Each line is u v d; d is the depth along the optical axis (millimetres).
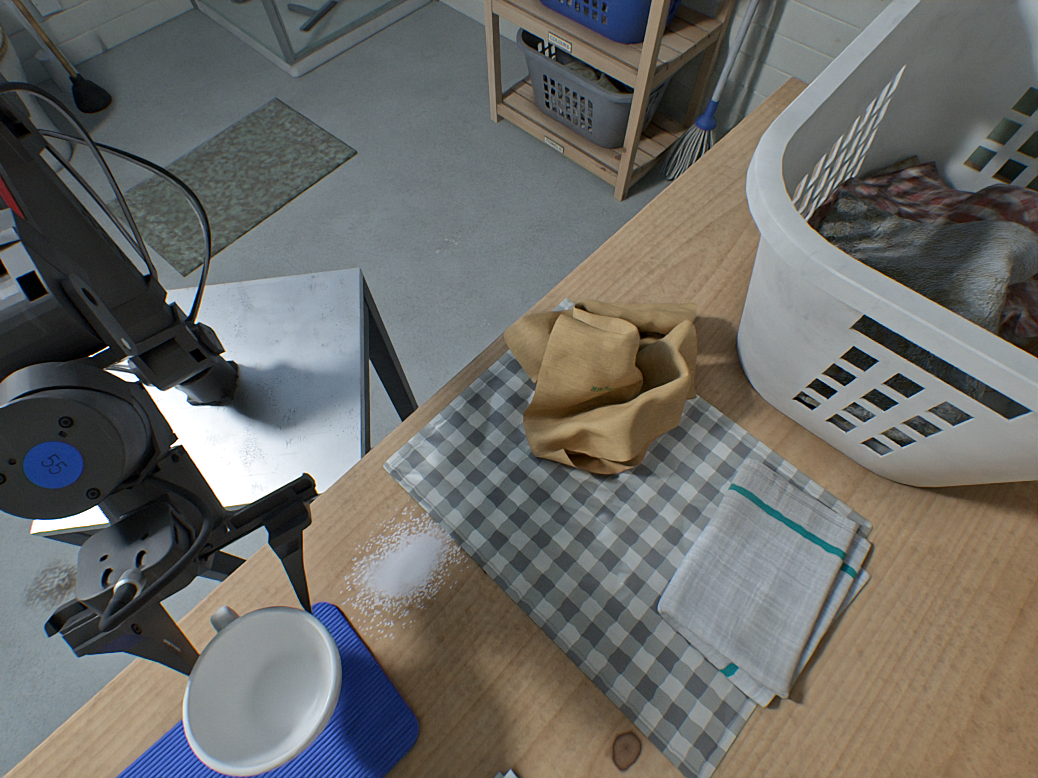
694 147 1809
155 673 449
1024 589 468
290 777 412
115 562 270
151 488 327
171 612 1328
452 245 1848
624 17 1526
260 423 662
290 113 2159
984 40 567
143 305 527
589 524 498
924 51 564
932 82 600
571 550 488
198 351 614
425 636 459
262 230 1894
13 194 345
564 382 508
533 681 442
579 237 1855
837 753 416
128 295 517
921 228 570
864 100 489
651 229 661
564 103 1897
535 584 475
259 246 1860
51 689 1256
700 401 554
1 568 1383
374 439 1528
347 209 1932
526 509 506
